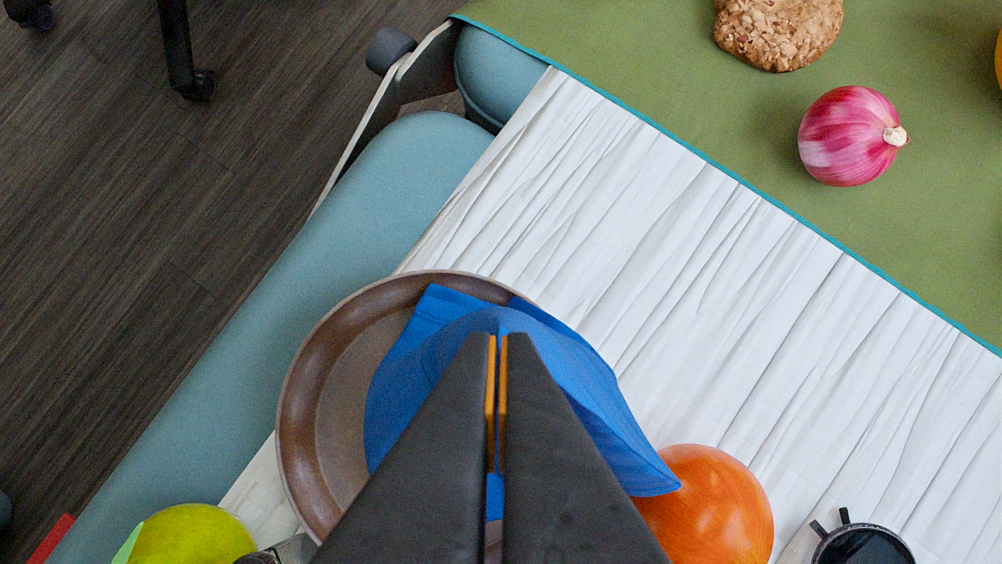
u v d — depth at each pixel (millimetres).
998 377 417
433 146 460
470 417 114
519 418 113
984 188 438
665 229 442
